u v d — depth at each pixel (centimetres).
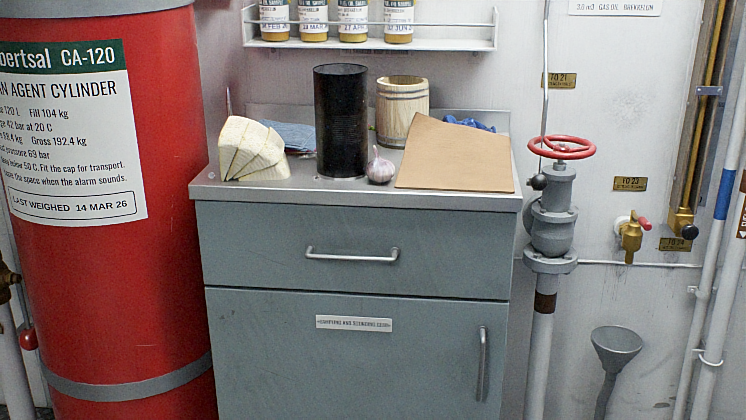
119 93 125.6
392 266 132.9
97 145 127.2
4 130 128.5
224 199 130.6
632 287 173.3
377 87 147.7
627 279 172.6
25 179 130.7
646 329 177.5
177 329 148.6
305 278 136.0
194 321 151.9
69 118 124.4
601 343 174.5
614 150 160.3
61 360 147.0
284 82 162.2
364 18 147.9
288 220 131.4
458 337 137.5
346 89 124.9
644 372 182.4
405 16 145.9
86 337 142.4
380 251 132.0
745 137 156.1
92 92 123.6
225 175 130.7
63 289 138.6
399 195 126.6
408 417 146.4
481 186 128.0
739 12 144.8
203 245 135.5
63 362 147.0
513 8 150.5
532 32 152.1
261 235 133.3
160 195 136.7
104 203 131.6
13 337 172.5
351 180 131.8
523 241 171.5
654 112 156.0
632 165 161.3
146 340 145.1
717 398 183.2
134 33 124.0
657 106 155.4
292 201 129.3
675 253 168.6
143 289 140.9
